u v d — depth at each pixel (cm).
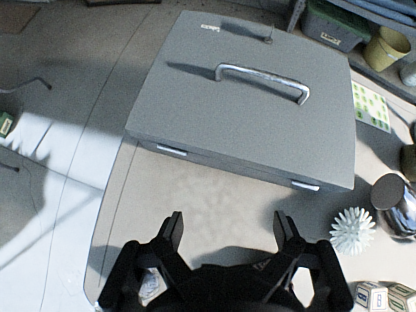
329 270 9.4
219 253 28.7
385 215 22.7
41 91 120.5
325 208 30.1
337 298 7.4
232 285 9.8
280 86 24.9
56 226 98.1
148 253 12.9
